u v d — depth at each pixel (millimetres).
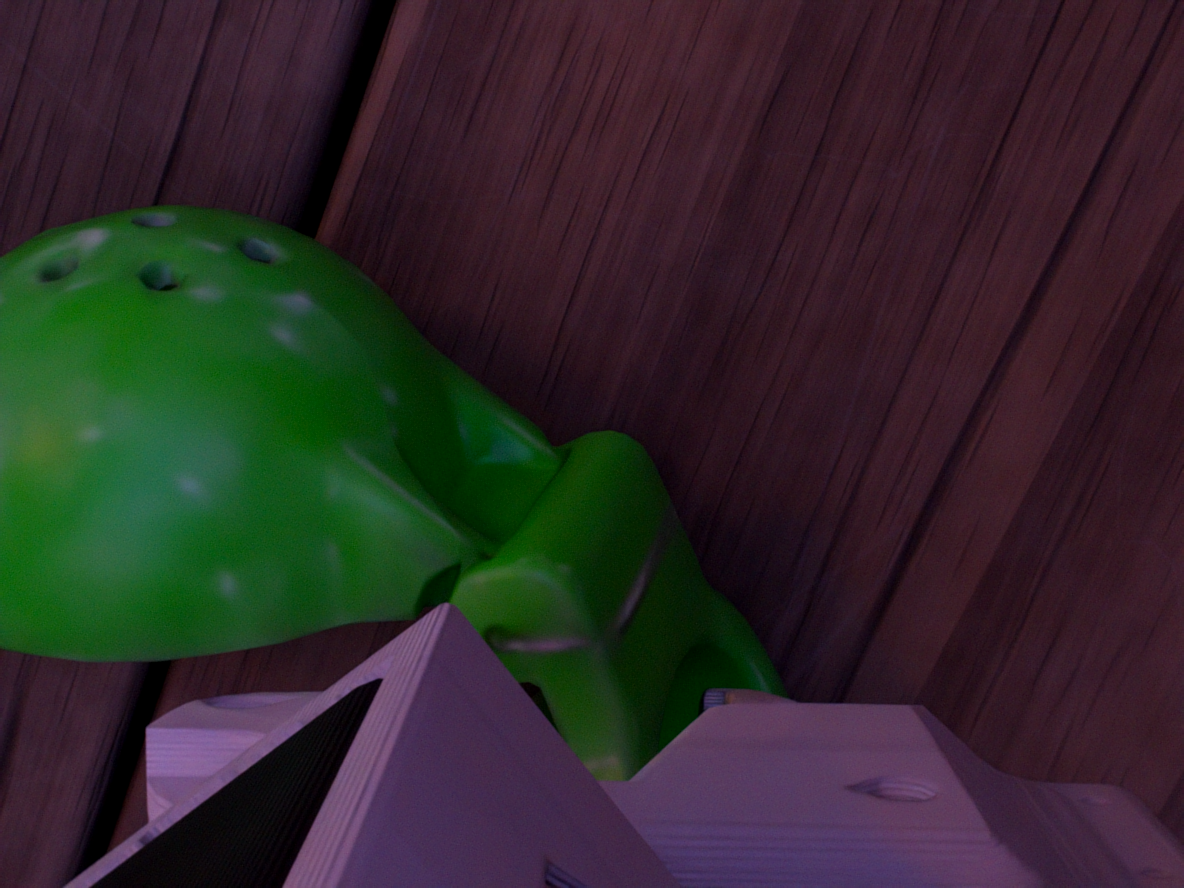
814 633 209
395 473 159
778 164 198
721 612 190
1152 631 206
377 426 161
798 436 205
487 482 175
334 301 165
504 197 202
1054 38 193
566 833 66
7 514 150
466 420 177
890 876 82
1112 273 197
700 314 203
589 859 66
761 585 209
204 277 159
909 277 200
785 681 211
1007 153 196
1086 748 209
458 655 70
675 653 173
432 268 205
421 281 205
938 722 111
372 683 71
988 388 201
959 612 207
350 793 52
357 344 163
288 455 154
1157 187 195
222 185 204
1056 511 204
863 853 83
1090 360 200
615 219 201
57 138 205
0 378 153
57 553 150
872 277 200
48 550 150
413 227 204
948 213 198
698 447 206
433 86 200
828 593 208
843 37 195
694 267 202
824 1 194
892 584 207
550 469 178
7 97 205
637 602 167
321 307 163
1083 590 205
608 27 197
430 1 198
